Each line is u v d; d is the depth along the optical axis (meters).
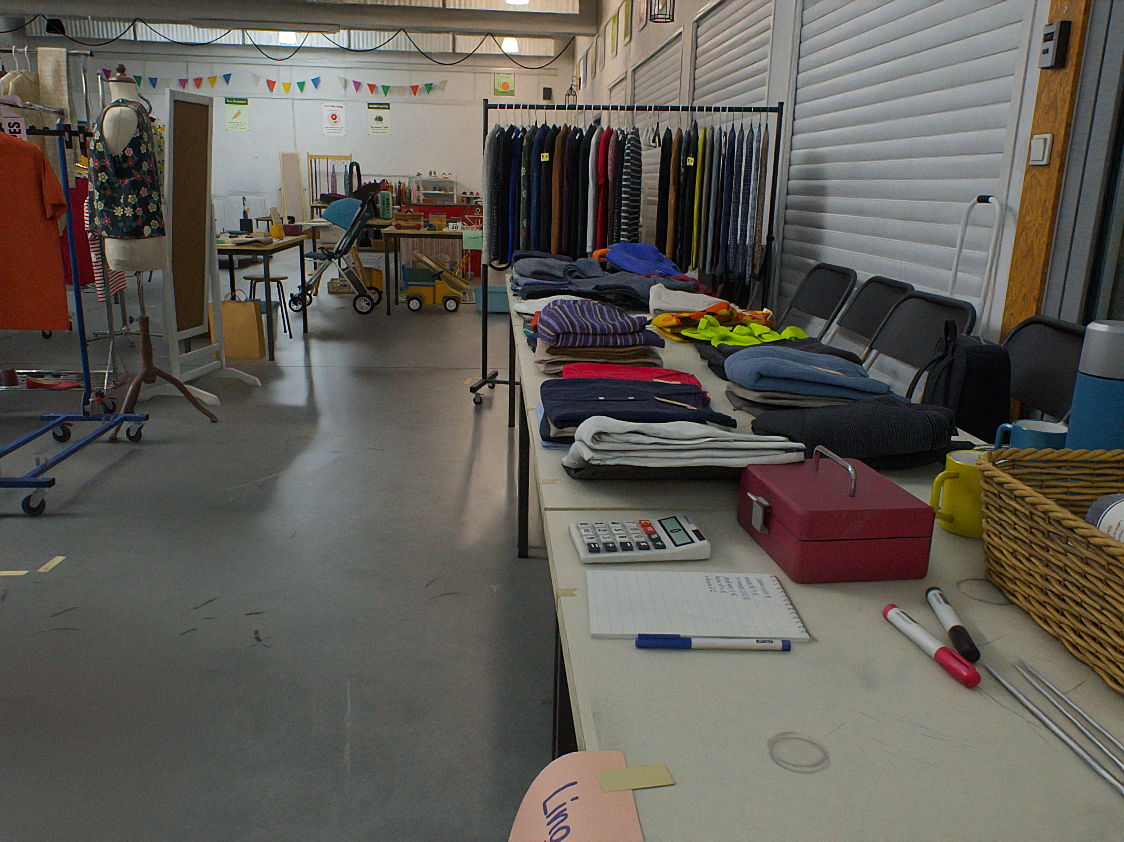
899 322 2.969
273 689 2.118
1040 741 0.723
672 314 2.640
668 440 1.168
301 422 4.430
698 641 0.849
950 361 2.248
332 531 3.075
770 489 1.063
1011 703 0.776
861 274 3.921
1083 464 1.049
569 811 0.631
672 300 2.974
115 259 3.958
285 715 2.017
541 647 2.343
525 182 4.480
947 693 0.788
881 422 1.379
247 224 14.723
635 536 1.077
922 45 3.385
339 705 2.061
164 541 2.952
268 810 1.713
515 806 1.743
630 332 2.053
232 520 3.148
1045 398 2.260
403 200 11.784
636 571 1.009
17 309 3.166
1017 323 2.676
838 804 0.642
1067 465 1.051
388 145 17.441
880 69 3.739
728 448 1.180
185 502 3.308
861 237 3.924
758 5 5.466
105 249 4.005
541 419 1.605
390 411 4.687
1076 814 0.638
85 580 2.655
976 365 2.178
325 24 13.315
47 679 2.134
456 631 2.414
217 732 1.949
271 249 5.811
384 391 5.126
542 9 12.323
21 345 6.177
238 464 3.760
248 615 2.471
